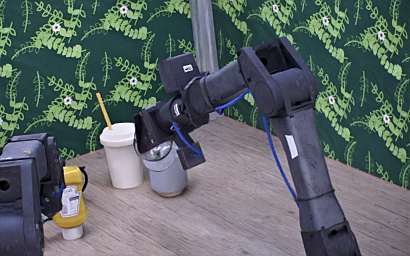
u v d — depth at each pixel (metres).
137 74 2.849
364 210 2.355
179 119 2.174
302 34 2.585
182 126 2.194
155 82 2.883
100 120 2.822
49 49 2.704
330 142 2.609
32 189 1.471
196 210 2.446
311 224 1.881
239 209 2.427
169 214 2.442
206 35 2.896
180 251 2.273
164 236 2.344
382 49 2.365
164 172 2.495
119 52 2.808
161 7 2.843
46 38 2.693
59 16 2.698
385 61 2.367
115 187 2.611
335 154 2.606
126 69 2.829
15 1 2.629
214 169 2.647
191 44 2.915
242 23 2.780
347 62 2.475
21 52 2.666
